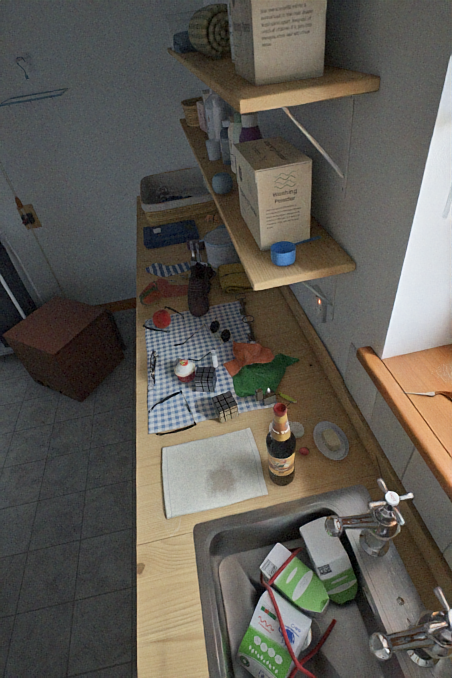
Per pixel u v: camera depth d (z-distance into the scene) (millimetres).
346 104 724
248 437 1011
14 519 1851
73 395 2358
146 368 1266
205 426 1061
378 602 707
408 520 788
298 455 959
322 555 772
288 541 952
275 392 1123
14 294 2504
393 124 592
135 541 1706
